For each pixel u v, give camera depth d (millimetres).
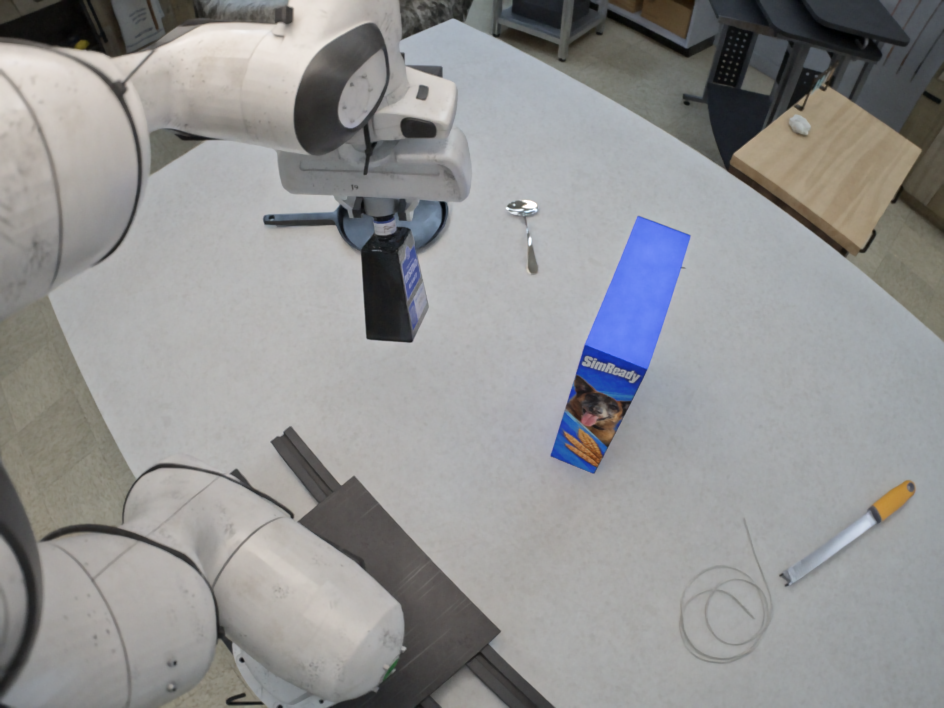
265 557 385
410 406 928
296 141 389
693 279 1066
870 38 1462
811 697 673
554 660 727
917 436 889
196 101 383
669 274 674
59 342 2047
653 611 759
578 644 738
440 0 1953
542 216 1143
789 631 729
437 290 1047
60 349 2029
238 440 892
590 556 804
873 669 685
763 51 2993
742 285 1062
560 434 813
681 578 783
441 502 847
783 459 877
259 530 402
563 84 1392
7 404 1891
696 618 751
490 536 821
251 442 891
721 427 909
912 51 2296
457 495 853
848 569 772
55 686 189
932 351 987
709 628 740
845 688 674
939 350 988
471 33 1528
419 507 843
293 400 931
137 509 375
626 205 1164
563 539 818
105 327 1004
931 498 825
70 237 196
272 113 372
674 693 694
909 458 867
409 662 685
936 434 889
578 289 1050
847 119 1394
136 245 1113
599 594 775
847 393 939
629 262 682
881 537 795
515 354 979
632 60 3053
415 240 1102
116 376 949
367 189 600
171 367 960
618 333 630
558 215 1145
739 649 722
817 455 878
